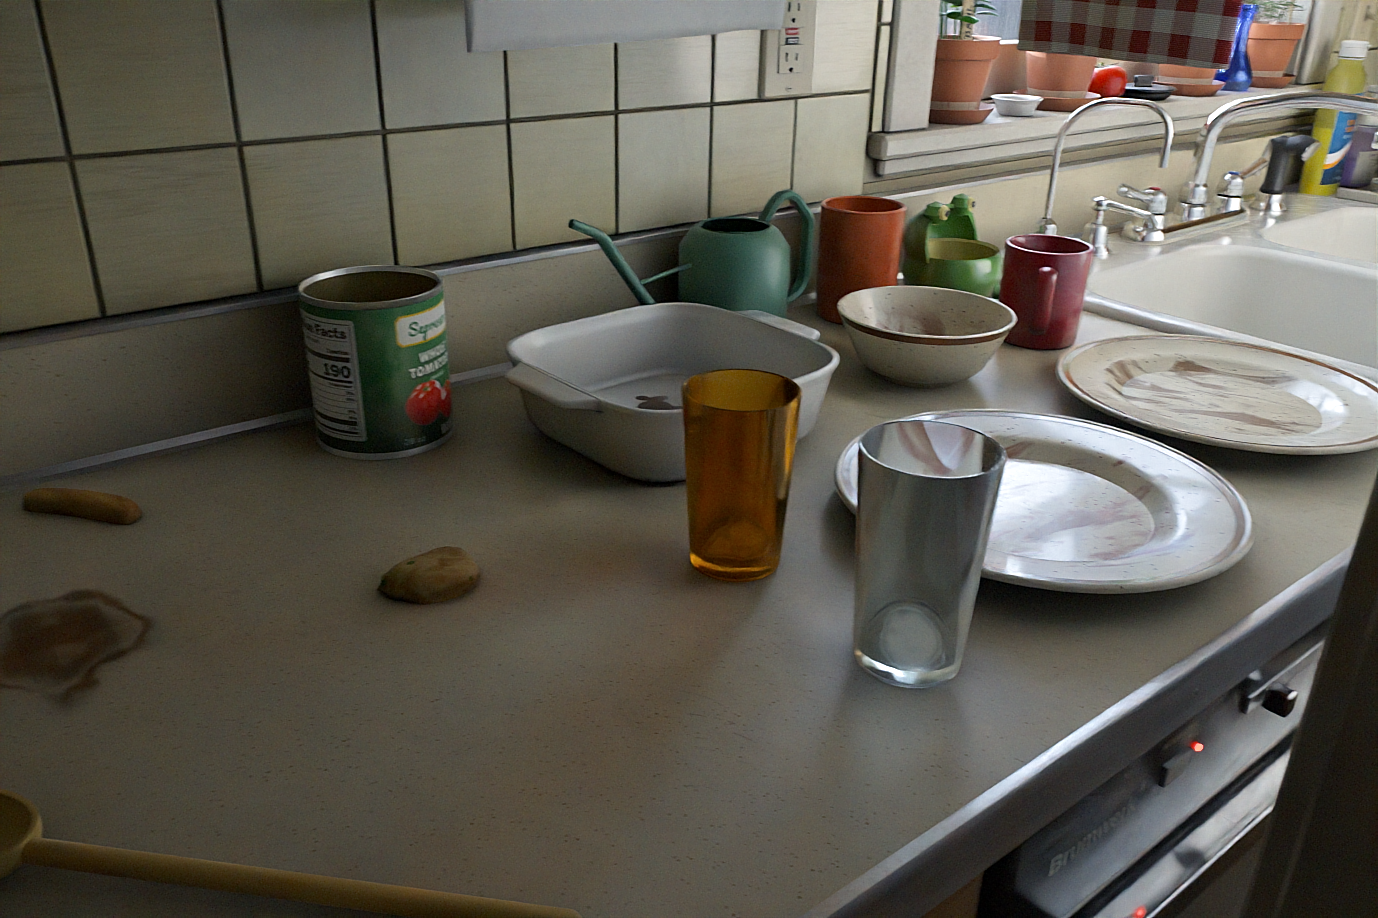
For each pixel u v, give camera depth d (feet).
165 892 1.443
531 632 2.007
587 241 3.318
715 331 3.135
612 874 1.485
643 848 1.529
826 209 3.599
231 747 1.706
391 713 1.788
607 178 3.281
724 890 1.463
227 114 2.560
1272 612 2.112
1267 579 2.225
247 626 2.009
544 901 1.441
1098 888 2.299
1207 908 2.873
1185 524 2.304
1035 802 1.713
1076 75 4.565
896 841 1.549
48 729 1.737
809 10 3.521
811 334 2.931
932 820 1.588
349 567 2.205
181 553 2.244
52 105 2.336
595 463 2.672
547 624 2.032
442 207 2.977
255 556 2.239
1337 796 0.491
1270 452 2.627
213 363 2.702
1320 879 0.507
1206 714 2.294
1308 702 0.513
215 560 2.221
